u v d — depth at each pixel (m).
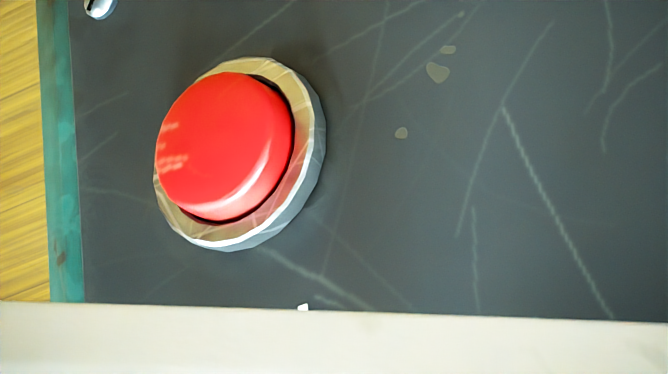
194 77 0.259
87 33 0.275
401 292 0.225
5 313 0.050
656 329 0.052
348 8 0.245
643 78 0.214
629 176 0.211
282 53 0.250
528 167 0.220
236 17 0.257
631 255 0.208
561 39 0.223
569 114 0.219
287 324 0.050
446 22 0.235
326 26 0.247
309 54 0.247
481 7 0.232
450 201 0.225
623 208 0.210
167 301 0.248
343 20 0.245
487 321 0.052
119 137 0.264
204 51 0.259
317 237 0.236
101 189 0.263
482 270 0.219
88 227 0.262
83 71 0.273
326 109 0.242
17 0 0.322
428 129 0.231
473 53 0.230
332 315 0.052
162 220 0.254
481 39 0.230
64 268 0.264
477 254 0.220
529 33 0.226
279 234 0.240
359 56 0.242
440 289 0.222
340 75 0.242
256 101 0.238
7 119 0.365
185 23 0.263
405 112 0.234
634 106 0.214
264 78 0.245
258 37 0.254
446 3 0.236
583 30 0.221
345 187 0.236
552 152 0.219
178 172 0.242
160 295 0.249
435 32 0.235
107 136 0.265
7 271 0.443
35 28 0.332
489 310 0.217
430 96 0.232
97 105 0.269
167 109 0.260
